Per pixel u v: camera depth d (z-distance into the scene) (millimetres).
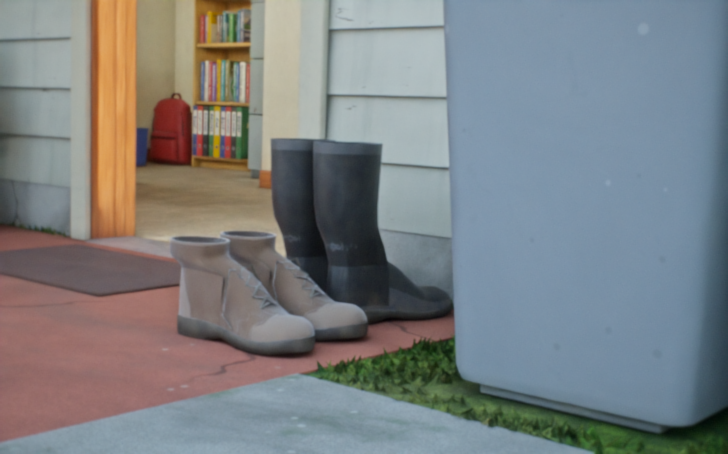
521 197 1481
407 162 2342
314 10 2466
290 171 2089
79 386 1567
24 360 1709
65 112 3222
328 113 2502
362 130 2431
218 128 6585
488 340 1553
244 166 6546
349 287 2039
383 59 2375
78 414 1429
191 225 3627
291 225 2116
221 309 1864
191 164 7073
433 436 1384
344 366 1724
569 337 1465
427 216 2320
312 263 2152
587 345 1449
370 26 2385
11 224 3470
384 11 2359
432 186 2312
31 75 3326
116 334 1919
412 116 2335
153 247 3023
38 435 1335
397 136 2362
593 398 1456
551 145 1439
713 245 1356
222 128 6564
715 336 1411
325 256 2173
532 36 1432
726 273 1407
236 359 1762
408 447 1336
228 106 6814
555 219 1452
